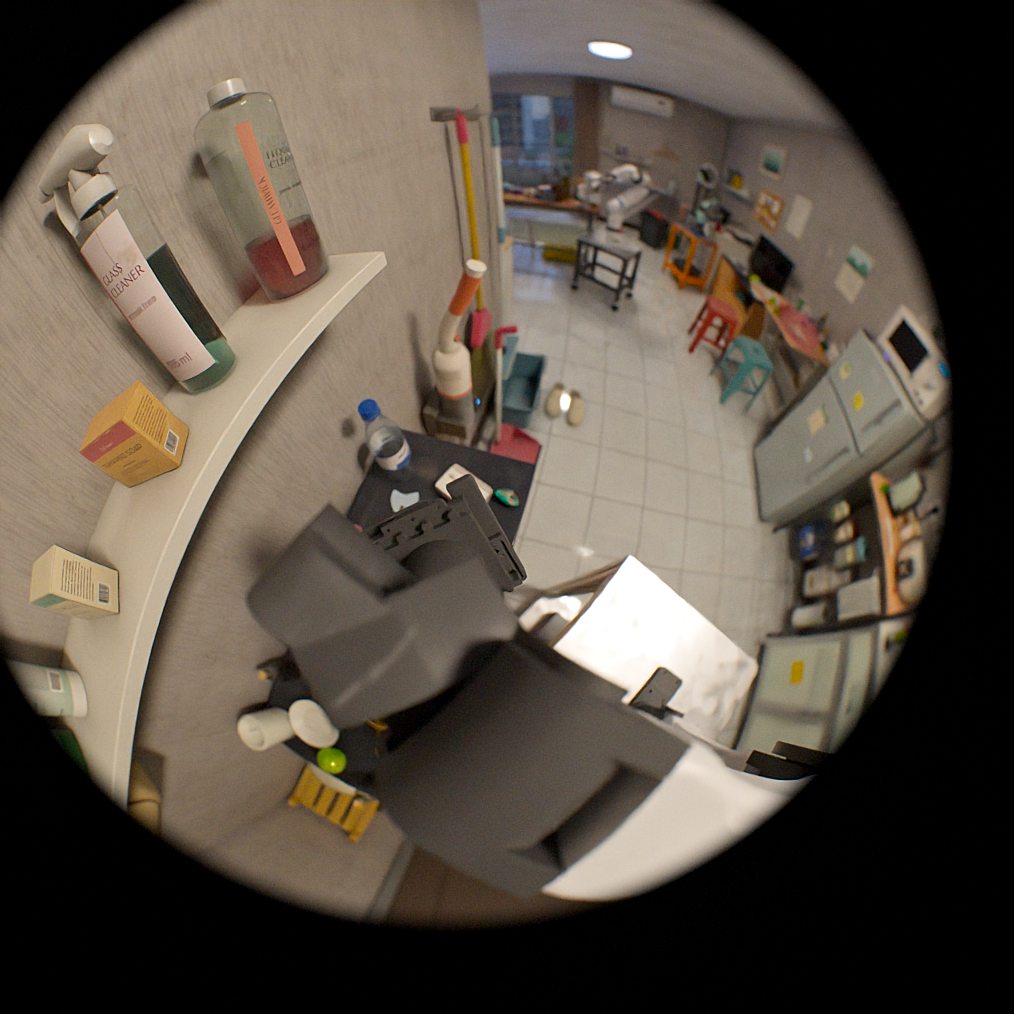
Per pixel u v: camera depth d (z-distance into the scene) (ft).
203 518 0.906
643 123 6.248
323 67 0.562
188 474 0.493
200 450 0.525
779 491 3.152
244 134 0.359
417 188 1.694
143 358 0.574
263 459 1.211
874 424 1.049
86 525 0.398
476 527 0.639
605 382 5.913
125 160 0.223
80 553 0.358
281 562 0.264
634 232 10.794
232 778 0.671
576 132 7.781
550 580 4.032
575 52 3.105
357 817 1.115
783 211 3.266
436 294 2.515
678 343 6.373
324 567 0.264
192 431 0.564
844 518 1.943
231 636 1.021
